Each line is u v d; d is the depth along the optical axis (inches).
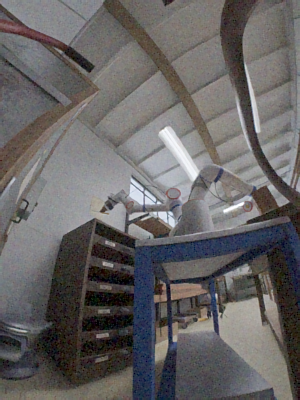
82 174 65.81
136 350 6.57
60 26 25.84
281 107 62.22
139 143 100.63
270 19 24.28
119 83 65.77
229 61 6.65
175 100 73.80
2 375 8.04
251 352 18.64
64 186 54.80
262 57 39.83
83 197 61.33
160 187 140.38
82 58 11.79
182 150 93.35
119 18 32.99
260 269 23.29
